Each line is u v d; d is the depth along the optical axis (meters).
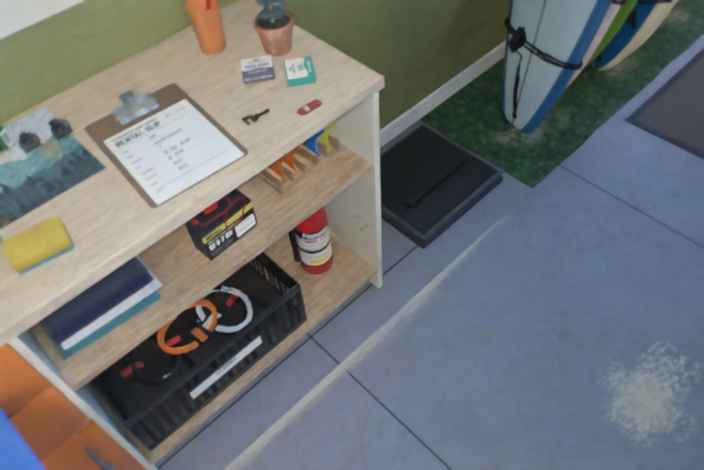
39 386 1.122
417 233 2.138
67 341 1.237
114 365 1.793
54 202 1.160
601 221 2.197
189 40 1.477
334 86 1.338
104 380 1.764
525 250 2.133
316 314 1.876
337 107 1.294
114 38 1.398
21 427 1.150
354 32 1.990
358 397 1.825
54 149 1.253
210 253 1.396
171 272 1.401
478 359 1.883
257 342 1.715
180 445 1.761
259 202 1.523
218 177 1.180
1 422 0.933
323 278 1.959
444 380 1.845
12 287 1.040
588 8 1.965
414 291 2.050
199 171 1.186
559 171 2.361
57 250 1.064
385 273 2.102
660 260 2.079
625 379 1.818
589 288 2.023
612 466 1.664
